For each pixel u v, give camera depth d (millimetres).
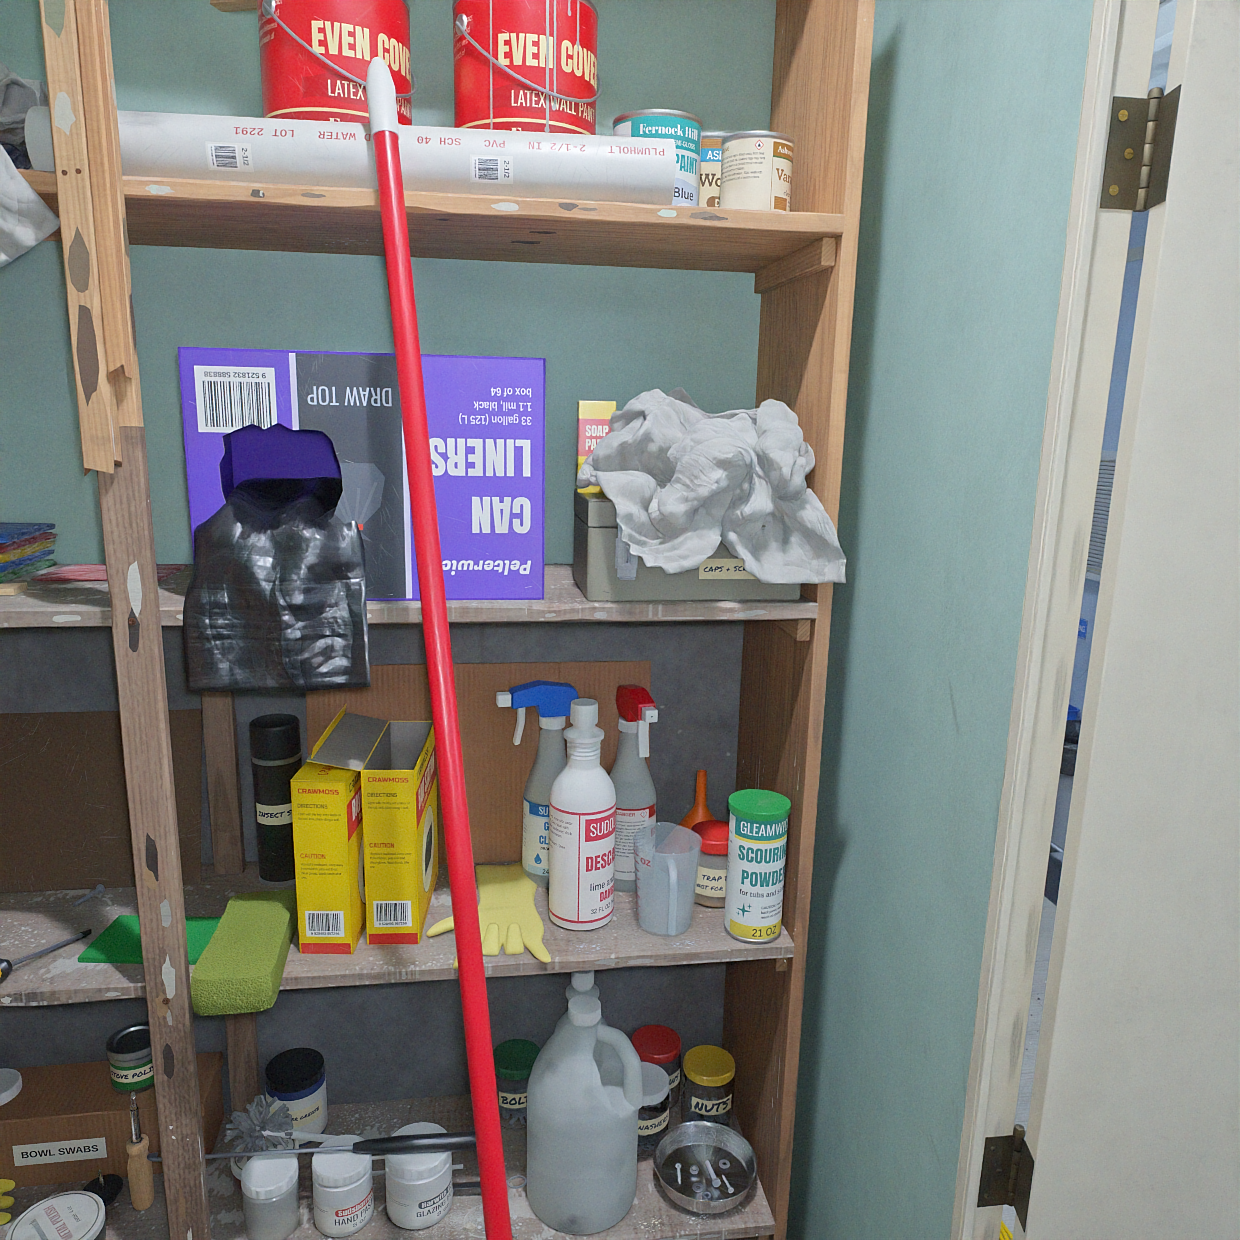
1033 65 901
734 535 1077
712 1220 1309
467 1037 898
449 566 1082
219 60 1179
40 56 1152
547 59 1035
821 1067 1488
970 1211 1052
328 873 1148
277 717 1322
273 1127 1339
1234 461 839
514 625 1387
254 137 948
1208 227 802
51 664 1306
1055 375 873
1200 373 826
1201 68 778
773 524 1108
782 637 1252
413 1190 1266
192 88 1182
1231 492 844
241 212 992
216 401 1009
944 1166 1095
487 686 1391
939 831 1099
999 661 970
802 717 1178
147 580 988
